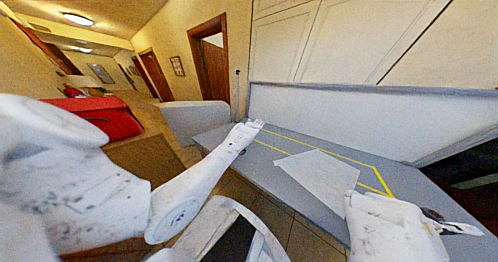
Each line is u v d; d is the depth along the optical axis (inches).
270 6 30.89
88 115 17.17
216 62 73.32
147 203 5.80
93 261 13.88
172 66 84.24
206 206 21.83
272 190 16.34
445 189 41.90
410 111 20.40
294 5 27.96
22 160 3.08
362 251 5.80
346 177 19.60
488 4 15.75
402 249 5.28
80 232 3.95
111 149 20.39
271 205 32.47
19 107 3.12
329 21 25.78
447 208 15.34
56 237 3.59
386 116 22.67
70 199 3.79
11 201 3.00
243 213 22.37
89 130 4.76
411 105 19.97
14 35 42.84
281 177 18.76
